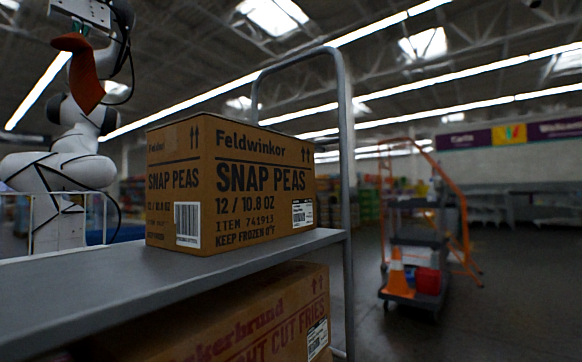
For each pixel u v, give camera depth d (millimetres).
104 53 876
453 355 1670
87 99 585
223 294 525
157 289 300
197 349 376
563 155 6640
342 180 742
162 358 335
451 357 1651
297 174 689
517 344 1771
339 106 757
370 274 3316
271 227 591
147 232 565
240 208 515
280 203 621
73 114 909
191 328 395
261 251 481
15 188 678
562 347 1726
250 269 418
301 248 537
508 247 4617
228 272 382
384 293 2256
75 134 863
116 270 381
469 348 1739
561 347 1726
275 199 607
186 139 488
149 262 422
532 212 6953
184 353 359
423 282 2281
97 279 341
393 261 2324
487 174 7570
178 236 491
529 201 6998
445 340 1837
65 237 705
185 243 477
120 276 352
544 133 6861
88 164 741
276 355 514
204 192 451
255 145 562
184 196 483
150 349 344
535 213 6917
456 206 5535
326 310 691
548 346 1741
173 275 350
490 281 2969
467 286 2835
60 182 714
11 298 283
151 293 293
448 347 1756
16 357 207
